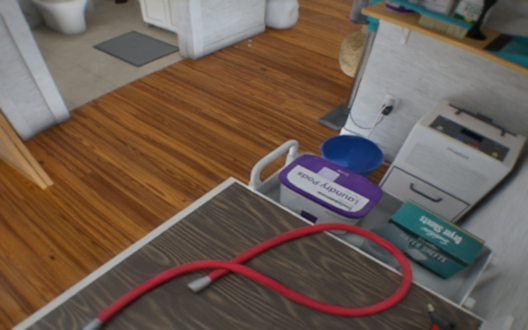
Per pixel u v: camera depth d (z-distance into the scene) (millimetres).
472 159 1213
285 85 2347
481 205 1422
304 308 514
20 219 1577
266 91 2293
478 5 988
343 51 2274
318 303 506
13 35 1464
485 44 991
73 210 1628
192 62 2513
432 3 1074
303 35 2869
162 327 486
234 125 2059
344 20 3142
